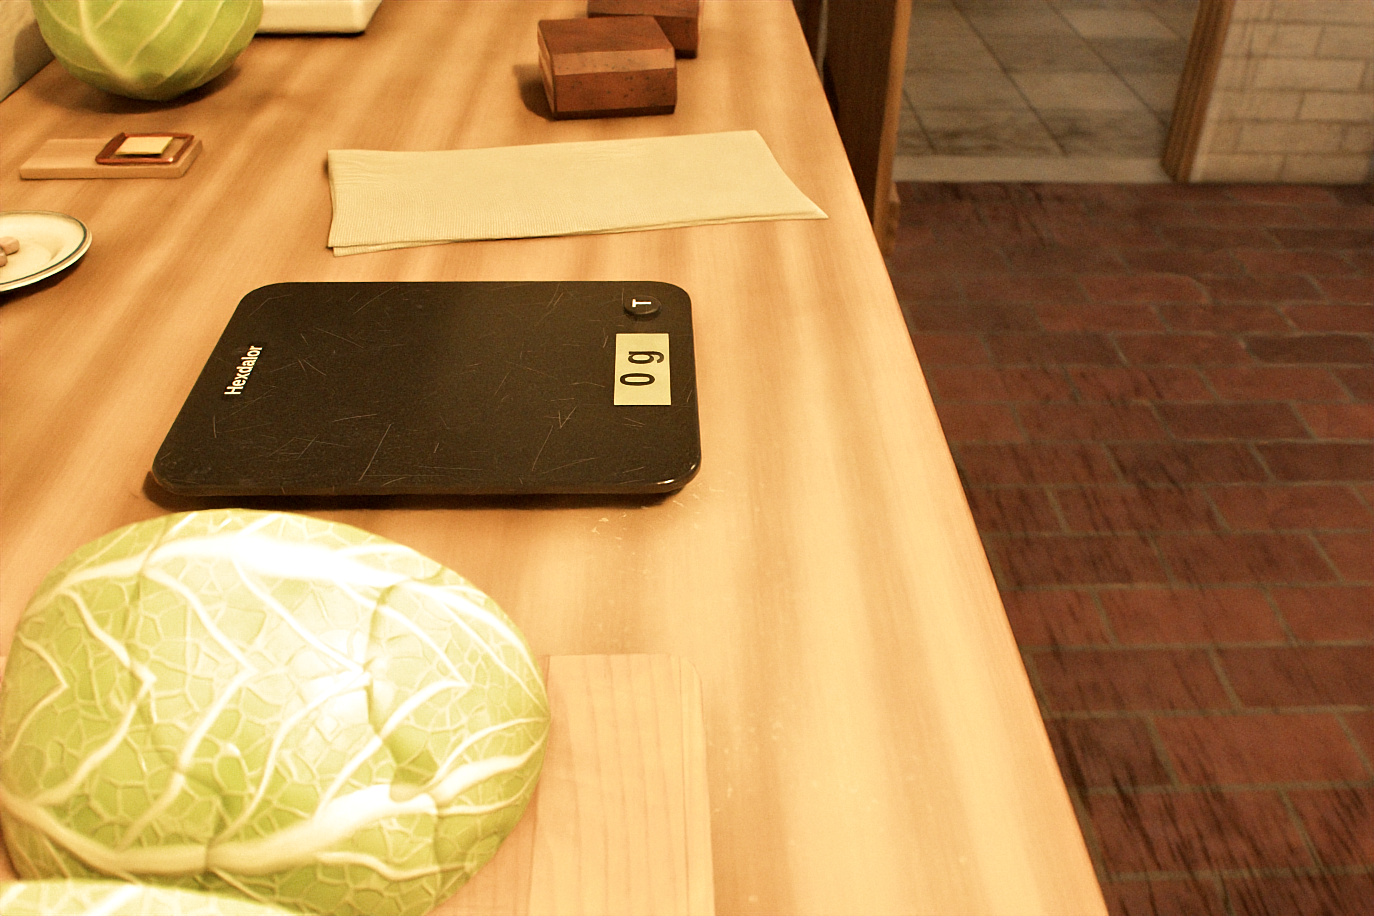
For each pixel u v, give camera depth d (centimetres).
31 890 22.8
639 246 69.1
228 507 49.5
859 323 62.3
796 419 55.2
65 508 49.3
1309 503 192.2
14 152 79.4
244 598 30.5
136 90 82.4
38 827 30.4
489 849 33.4
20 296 63.6
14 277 62.7
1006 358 226.7
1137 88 349.9
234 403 52.4
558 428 51.2
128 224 70.7
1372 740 152.5
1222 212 281.3
